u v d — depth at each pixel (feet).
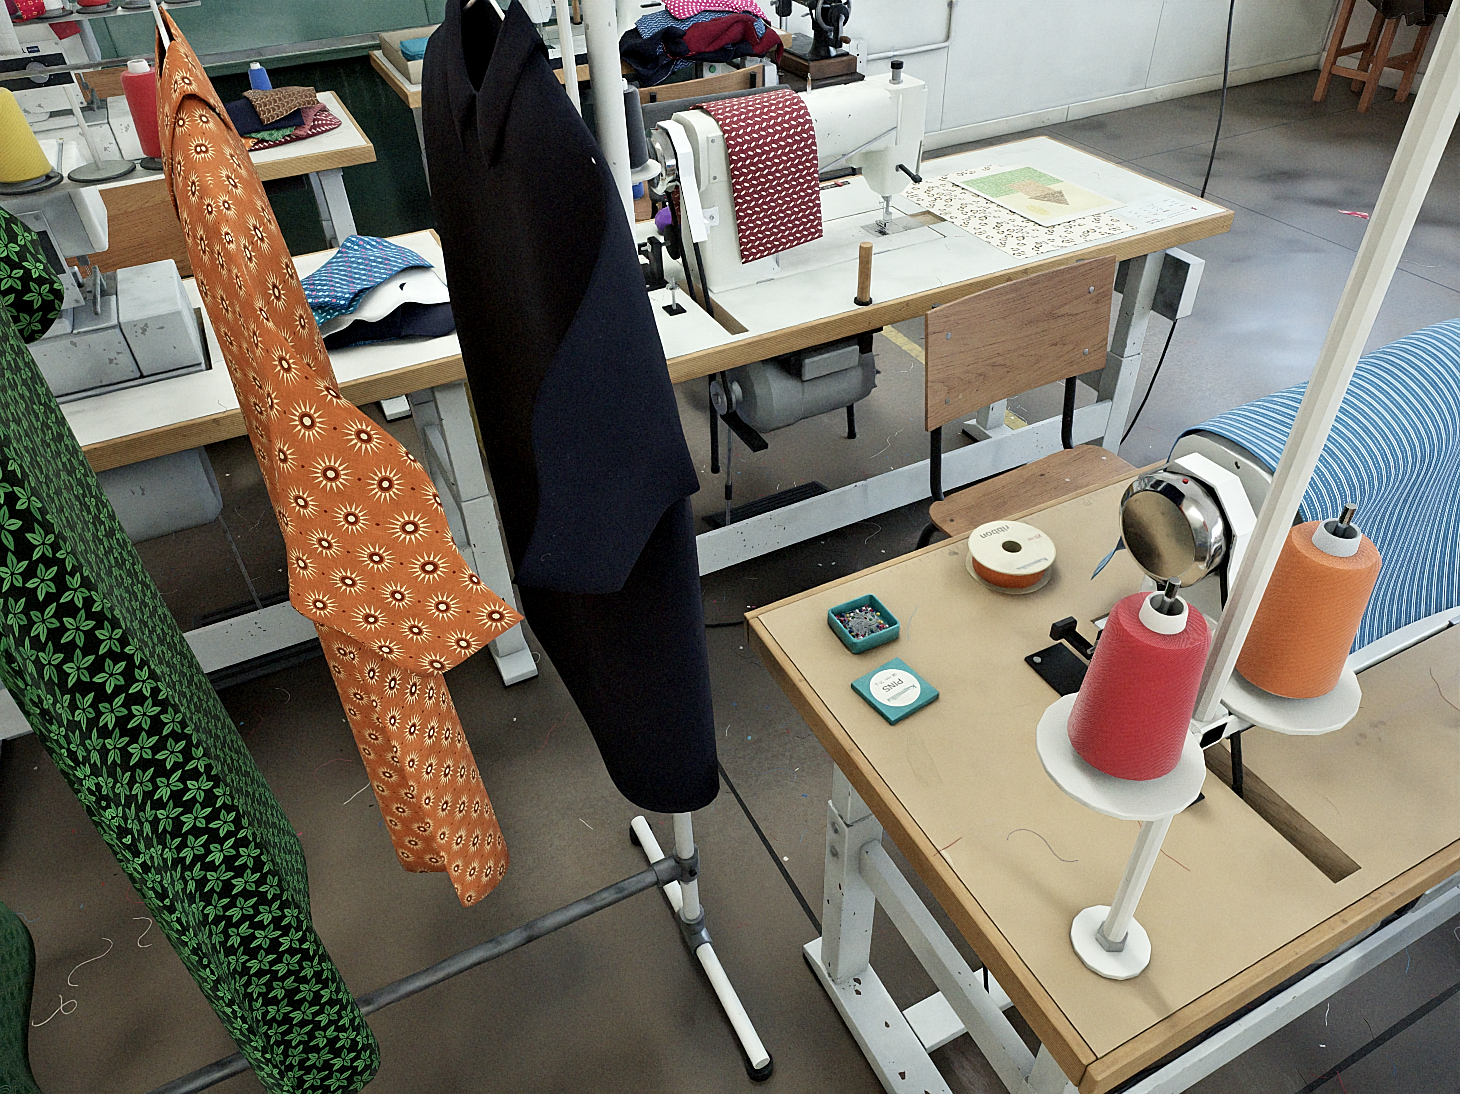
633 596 2.761
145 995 5.126
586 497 2.180
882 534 7.842
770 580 7.462
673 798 3.282
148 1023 5.013
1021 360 5.525
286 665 6.602
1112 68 15.477
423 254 6.178
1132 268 6.633
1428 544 3.198
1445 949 5.103
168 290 5.097
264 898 3.053
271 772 6.213
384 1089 4.733
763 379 5.555
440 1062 4.822
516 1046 4.869
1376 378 2.876
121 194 6.852
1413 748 3.039
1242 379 9.480
